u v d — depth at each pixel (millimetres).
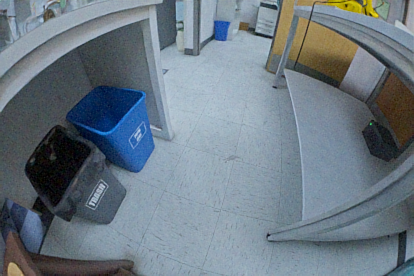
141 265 480
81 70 688
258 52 2177
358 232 346
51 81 505
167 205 682
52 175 484
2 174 247
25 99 369
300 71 1451
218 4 2064
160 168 812
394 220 301
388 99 845
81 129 551
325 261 452
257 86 1415
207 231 612
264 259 517
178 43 1911
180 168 819
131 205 663
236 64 1742
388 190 120
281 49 1392
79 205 373
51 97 537
